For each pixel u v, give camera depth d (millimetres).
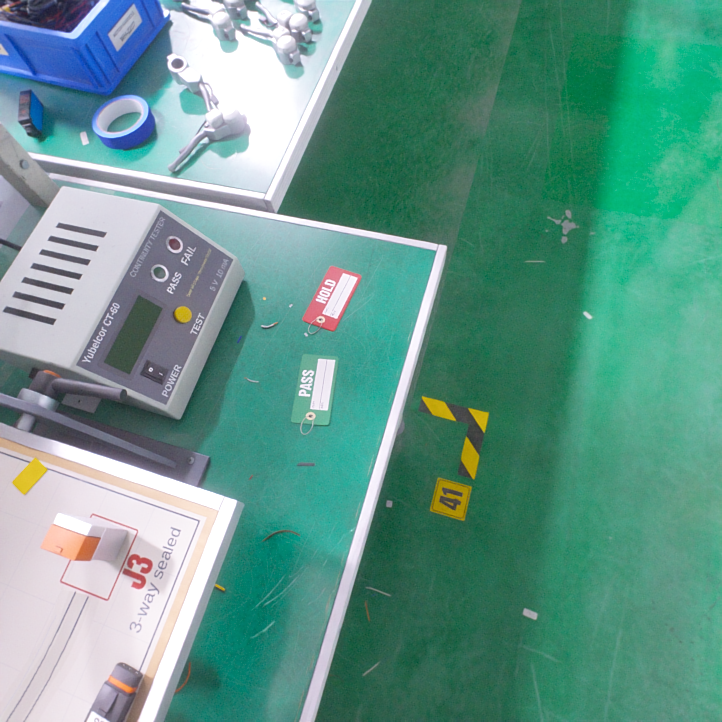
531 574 1206
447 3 2078
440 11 2062
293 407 583
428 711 1118
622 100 1769
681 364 1371
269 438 572
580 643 1139
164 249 563
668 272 1485
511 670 1132
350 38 859
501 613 1180
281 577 512
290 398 589
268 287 653
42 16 795
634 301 1460
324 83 797
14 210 758
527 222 1607
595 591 1177
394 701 1132
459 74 1905
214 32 876
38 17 780
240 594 509
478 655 1151
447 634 1174
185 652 359
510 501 1278
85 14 814
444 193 1687
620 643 1130
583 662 1124
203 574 368
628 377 1373
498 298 1510
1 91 874
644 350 1398
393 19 2073
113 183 794
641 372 1374
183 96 818
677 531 1209
